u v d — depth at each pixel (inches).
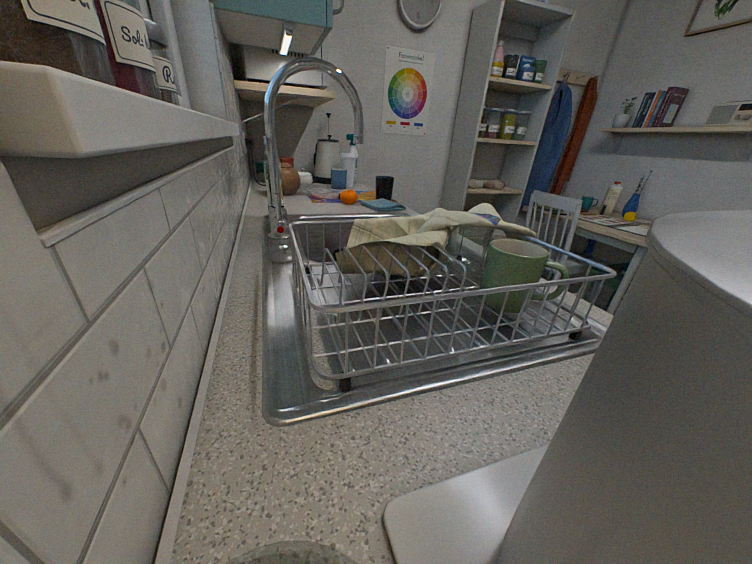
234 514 7.92
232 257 23.37
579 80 84.15
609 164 87.26
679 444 2.40
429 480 9.00
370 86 68.59
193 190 14.14
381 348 14.62
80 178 6.21
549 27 71.14
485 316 18.13
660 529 2.45
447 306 17.39
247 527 7.67
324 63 23.49
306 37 37.09
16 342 3.98
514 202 86.58
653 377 2.83
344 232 38.93
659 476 2.54
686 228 3.57
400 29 65.40
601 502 3.21
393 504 8.14
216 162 21.53
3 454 3.65
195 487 8.46
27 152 4.26
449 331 16.46
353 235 21.28
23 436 3.94
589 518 3.37
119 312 6.59
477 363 13.82
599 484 3.32
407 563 7.02
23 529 3.81
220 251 19.50
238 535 7.51
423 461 9.53
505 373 13.40
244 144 48.41
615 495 3.01
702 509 2.14
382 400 11.53
